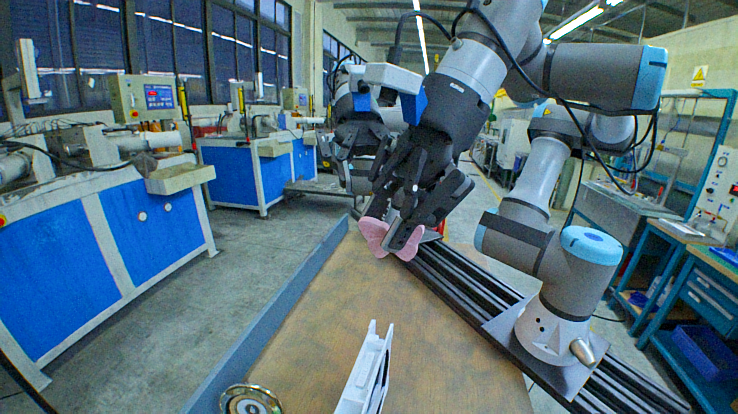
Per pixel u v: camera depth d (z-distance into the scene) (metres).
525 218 0.388
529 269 0.376
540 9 0.201
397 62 0.191
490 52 0.201
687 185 1.682
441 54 13.368
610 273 0.309
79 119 1.906
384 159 0.288
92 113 2.030
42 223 0.884
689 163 1.768
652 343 1.550
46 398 0.784
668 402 0.287
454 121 0.210
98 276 1.209
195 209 1.985
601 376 0.343
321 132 0.337
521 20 0.196
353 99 0.341
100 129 1.274
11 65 1.169
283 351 0.393
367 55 12.191
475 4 0.196
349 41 9.471
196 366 1.216
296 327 0.444
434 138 0.231
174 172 1.725
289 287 0.471
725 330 0.937
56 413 0.537
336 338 0.431
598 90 0.220
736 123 1.319
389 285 0.583
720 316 0.982
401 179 0.276
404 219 0.239
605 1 1.761
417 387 0.358
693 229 1.390
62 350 0.960
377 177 0.288
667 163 2.017
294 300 0.496
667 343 1.356
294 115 3.961
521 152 4.918
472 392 0.353
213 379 0.276
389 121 0.492
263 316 0.389
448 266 0.630
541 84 0.257
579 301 0.330
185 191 1.860
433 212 0.235
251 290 1.866
